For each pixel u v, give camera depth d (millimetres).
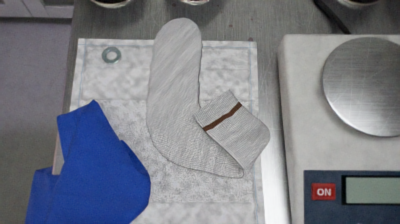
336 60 414
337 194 389
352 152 395
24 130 1347
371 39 424
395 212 391
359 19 506
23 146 1328
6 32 1480
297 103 412
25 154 1318
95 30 489
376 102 398
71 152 407
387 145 399
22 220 1244
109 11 499
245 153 408
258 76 473
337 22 490
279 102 462
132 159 424
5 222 1240
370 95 401
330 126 404
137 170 419
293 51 435
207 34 492
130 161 401
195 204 413
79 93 454
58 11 1355
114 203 397
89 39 479
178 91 451
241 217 410
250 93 460
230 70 470
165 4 506
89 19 494
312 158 392
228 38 491
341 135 401
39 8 1338
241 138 417
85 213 390
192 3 508
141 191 399
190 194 416
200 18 500
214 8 506
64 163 404
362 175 390
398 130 388
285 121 429
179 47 470
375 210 390
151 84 453
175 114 441
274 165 435
